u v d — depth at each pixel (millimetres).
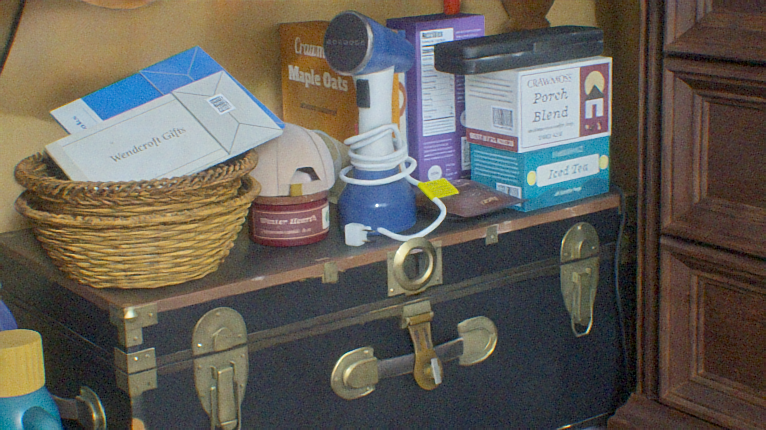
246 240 1691
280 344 1566
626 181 2414
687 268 1704
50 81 1804
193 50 1687
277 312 1556
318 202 1656
